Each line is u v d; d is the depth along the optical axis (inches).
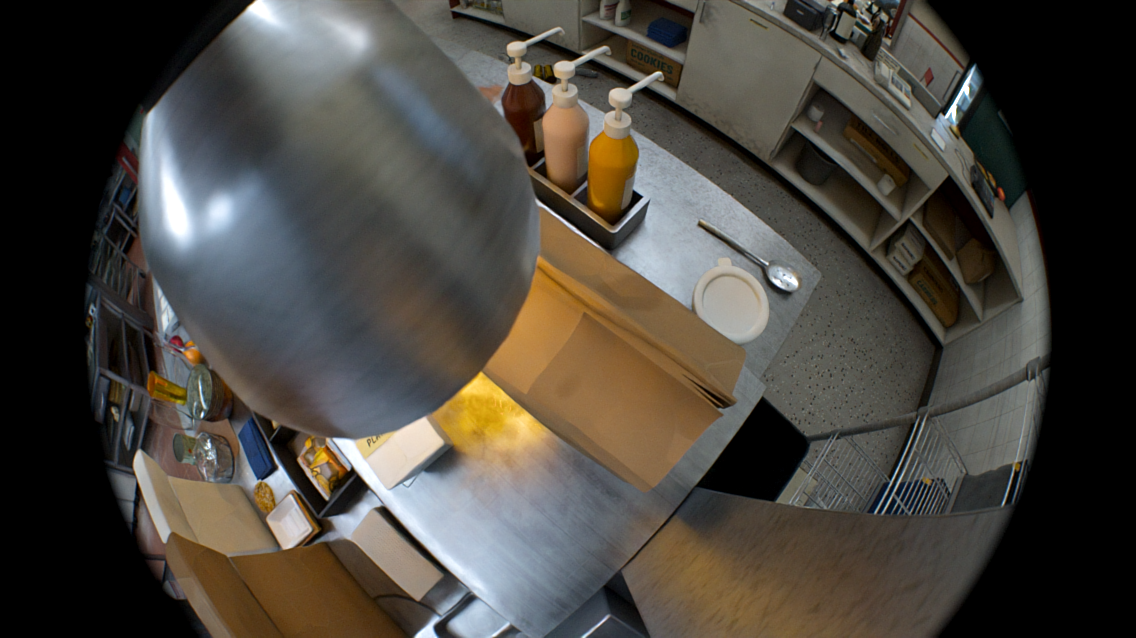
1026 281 26.96
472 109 3.97
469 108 3.91
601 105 81.87
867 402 60.84
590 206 28.97
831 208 68.33
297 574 17.40
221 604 7.15
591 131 34.69
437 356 4.34
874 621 3.36
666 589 12.54
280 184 2.26
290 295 2.83
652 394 12.96
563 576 18.54
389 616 22.17
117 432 37.69
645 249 30.81
